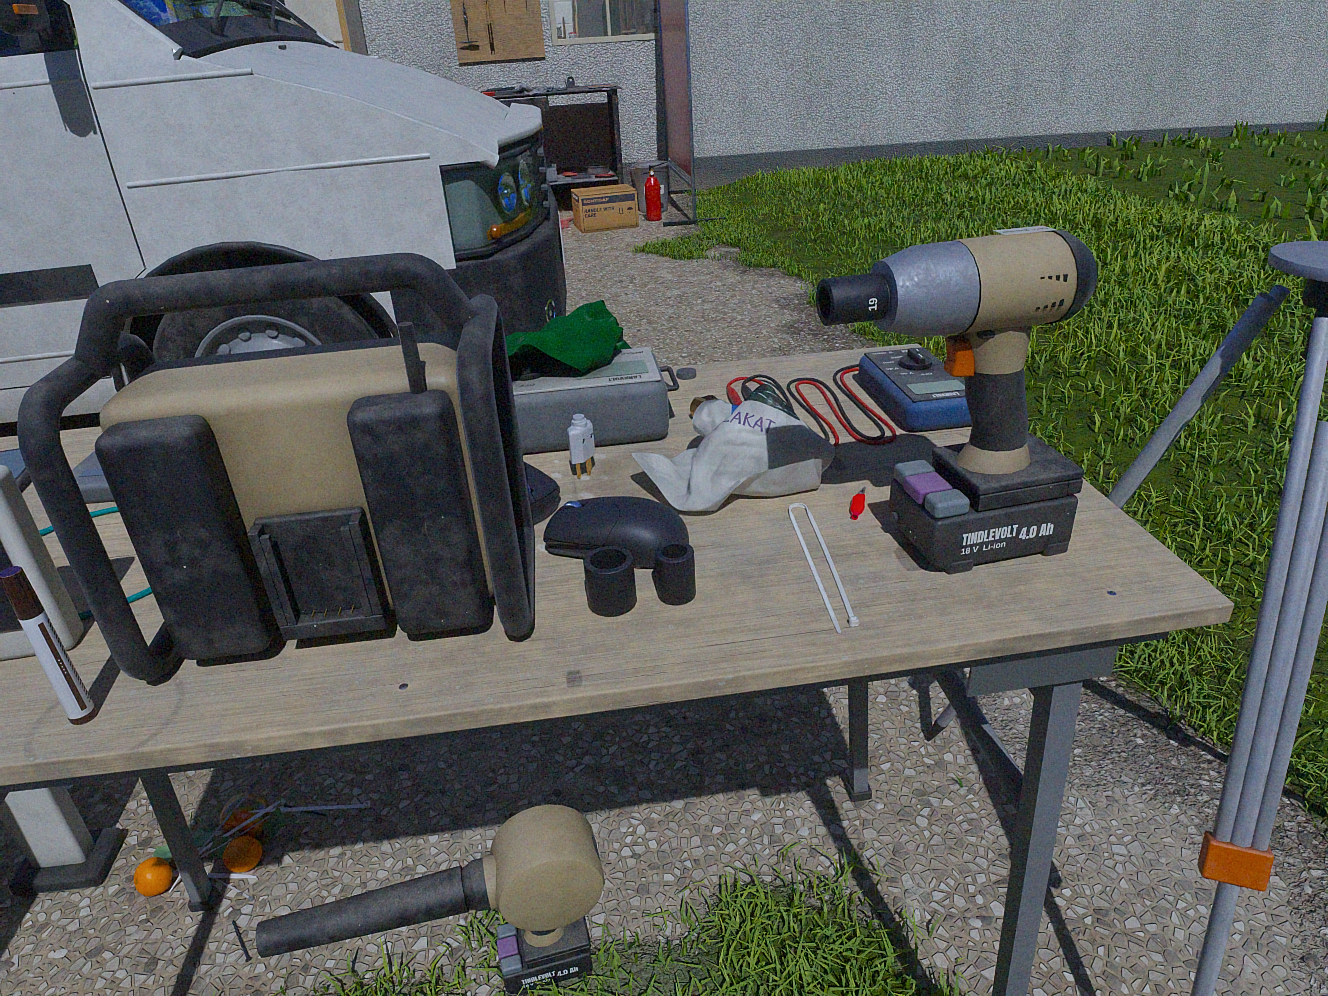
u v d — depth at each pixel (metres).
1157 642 1.772
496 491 0.534
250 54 2.328
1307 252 0.839
